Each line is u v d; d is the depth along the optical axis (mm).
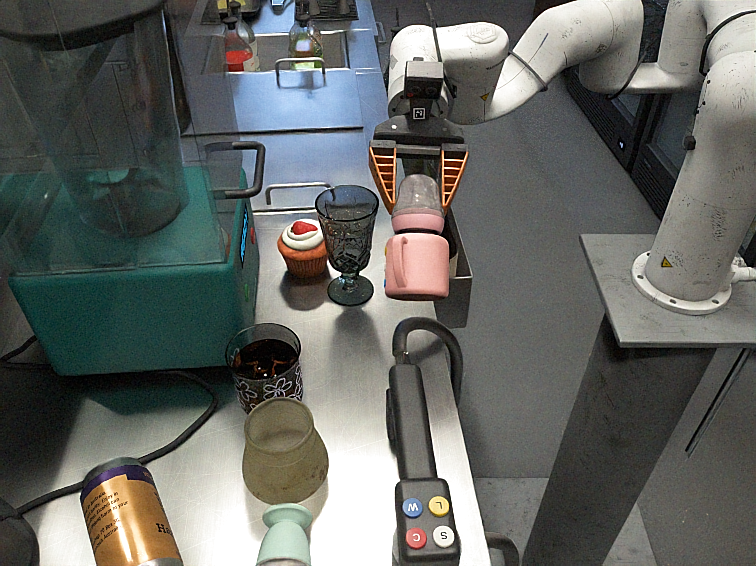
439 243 650
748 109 642
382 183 699
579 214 2524
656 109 2454
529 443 1724
